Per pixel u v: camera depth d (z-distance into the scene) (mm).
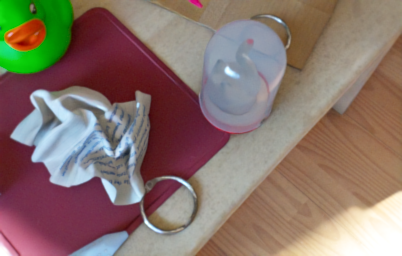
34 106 395
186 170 375
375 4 428
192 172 374
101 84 402
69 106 365
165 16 426
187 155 379
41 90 368
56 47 384
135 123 356
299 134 387
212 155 379
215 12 423
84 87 383
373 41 415
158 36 419
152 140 384
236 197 369
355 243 915
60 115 357
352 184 955
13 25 350
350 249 911
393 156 975
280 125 389
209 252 910
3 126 389
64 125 358
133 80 403
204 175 375
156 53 413
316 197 946
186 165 376
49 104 358
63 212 364
